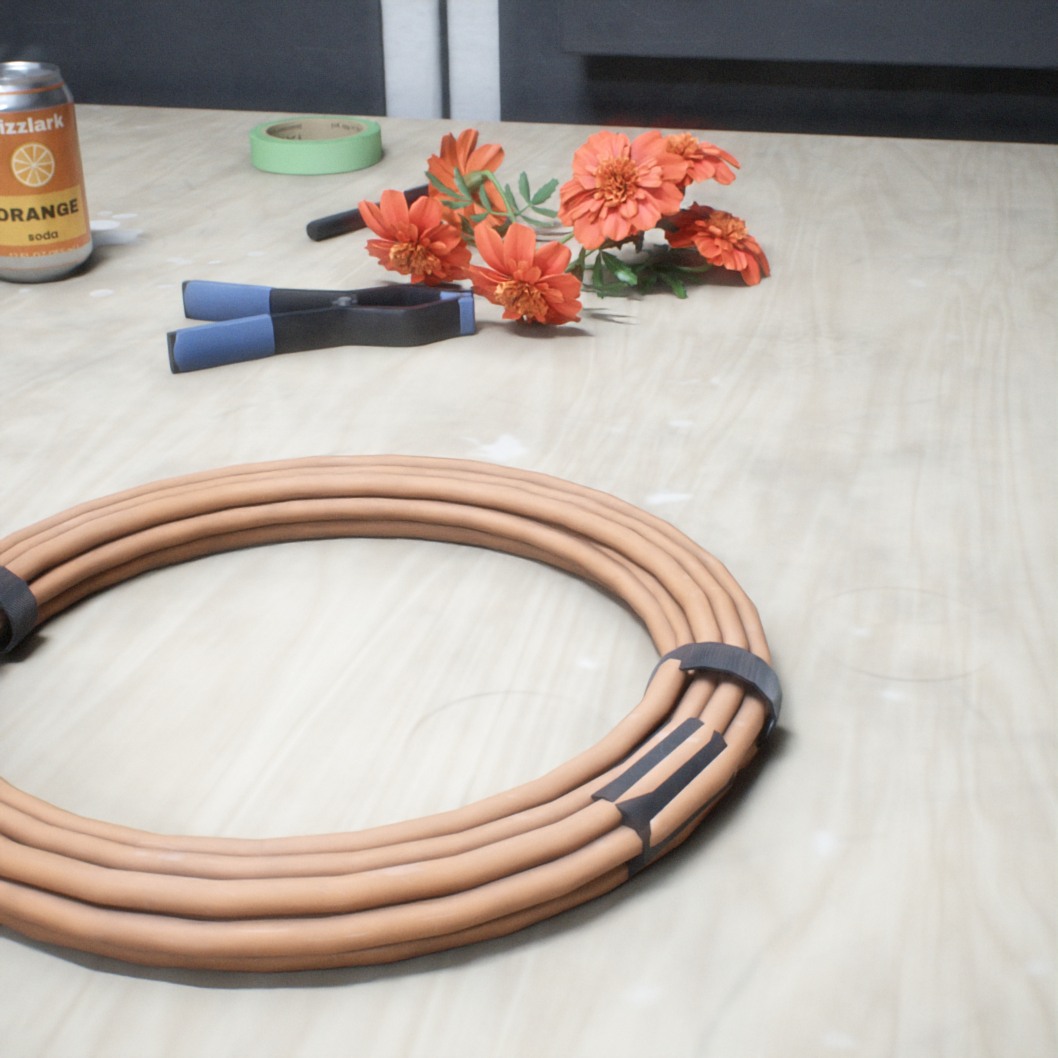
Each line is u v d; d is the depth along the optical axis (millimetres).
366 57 1439
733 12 1273
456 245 929
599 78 1397
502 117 1432
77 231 985
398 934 420
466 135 1069
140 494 645
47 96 945
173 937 418
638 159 923
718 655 512
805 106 1365
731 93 1375
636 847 449
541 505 632
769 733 510
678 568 579
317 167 1228
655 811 456
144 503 634
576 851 442
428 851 433
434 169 1054
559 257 854
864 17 1251
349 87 1455
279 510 652
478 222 1021
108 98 1517
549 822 446
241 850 433
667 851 469
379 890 421
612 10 1295
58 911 426
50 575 598
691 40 1289
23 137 943
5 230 966
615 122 1410
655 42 1297
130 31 1483
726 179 954
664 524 616
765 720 523
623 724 481
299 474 660
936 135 1349
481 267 868
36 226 966
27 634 583
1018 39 1230
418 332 871
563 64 1399
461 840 436
